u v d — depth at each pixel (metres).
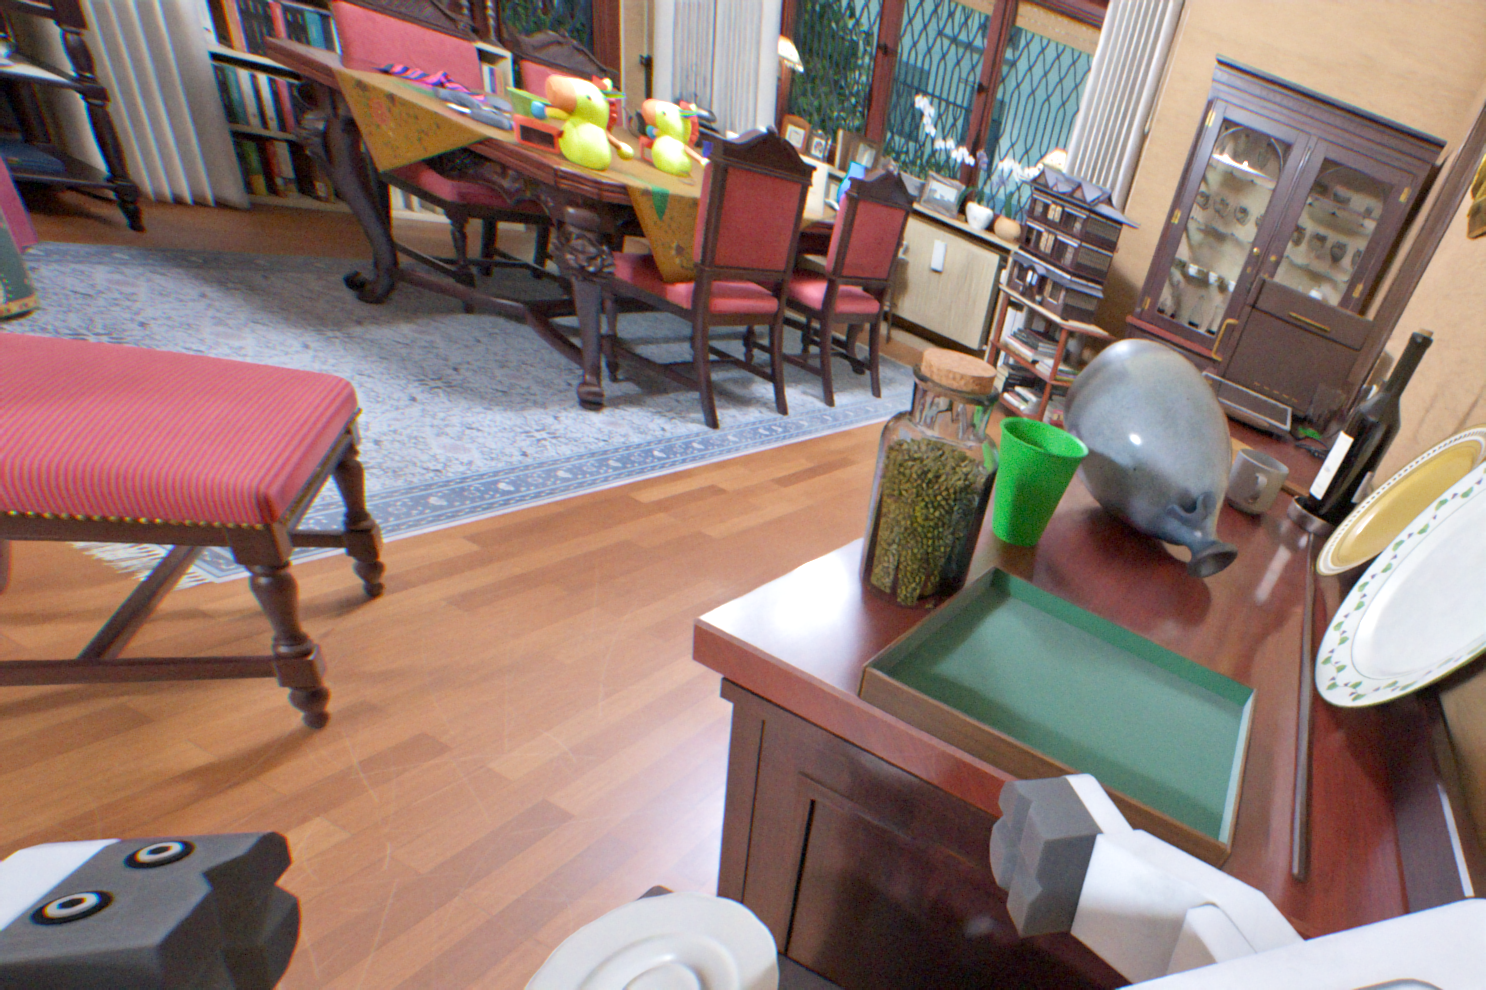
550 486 1.946
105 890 0.056
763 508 2.259
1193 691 0.526
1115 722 0.459
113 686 1.101
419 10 2.520
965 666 0.453
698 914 0.390
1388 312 2.936
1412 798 0.471
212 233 2.537
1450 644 0.500
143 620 1.074
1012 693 0.446
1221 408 0.729
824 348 3.104
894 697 0.391
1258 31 3.507
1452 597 0.550
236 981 0.064
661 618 1.663
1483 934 0.080
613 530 1.886
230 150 2.669
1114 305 4.253
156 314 1.981
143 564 1.299
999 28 4.022
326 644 1.294
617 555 1.803
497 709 1.304
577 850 1.138
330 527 1.534
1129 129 3.777
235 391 1.049
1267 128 3.341
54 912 0.053
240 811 1.017
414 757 1.173
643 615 1.651
